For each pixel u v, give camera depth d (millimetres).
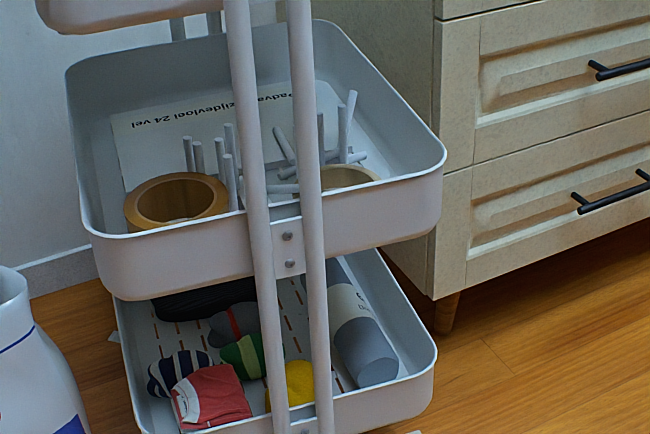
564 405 1211
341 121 910
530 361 1288
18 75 1261
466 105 1023
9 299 963
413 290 1440
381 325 1128
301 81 672
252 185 712
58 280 1469
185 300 1145
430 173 793
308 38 654
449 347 1323
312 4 1254
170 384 1016
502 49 1003
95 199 919
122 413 1240
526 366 1280
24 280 929
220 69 1102
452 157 1057
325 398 884
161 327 1144
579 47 1064
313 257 775
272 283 778
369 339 1022
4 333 895
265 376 1054
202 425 926
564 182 1186
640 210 1299
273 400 867
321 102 1058
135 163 963
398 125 928
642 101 1168
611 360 1278
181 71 1087
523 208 1169
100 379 1299
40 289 1462
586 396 1222
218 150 860
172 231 739
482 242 1177
